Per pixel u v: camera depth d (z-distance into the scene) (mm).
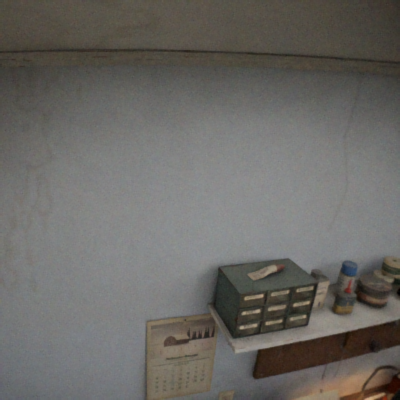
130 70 756
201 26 490
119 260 924
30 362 1000
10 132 758
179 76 778
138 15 424
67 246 883
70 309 954
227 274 905
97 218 869
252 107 835
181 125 821
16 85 725
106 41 610
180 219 911
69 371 1039
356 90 867
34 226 848
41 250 874
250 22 459
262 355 1133
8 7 365
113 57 729
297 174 926
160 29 512
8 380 1013
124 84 764
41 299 926
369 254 1089
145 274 954
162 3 370
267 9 388
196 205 905
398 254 1118
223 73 793
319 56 782
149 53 725
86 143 797
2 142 763
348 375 1324
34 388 1042
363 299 971
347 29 477
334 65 821
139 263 938
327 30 492
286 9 385
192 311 1033
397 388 1320
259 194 927
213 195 903
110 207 864
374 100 887
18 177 797
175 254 948
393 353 1335
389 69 851
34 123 761
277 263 955
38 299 925
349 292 909
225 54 749
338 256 1064
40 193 820
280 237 992
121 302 975
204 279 997
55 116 763
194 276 987
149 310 1003
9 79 718
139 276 953
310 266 1056
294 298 861
